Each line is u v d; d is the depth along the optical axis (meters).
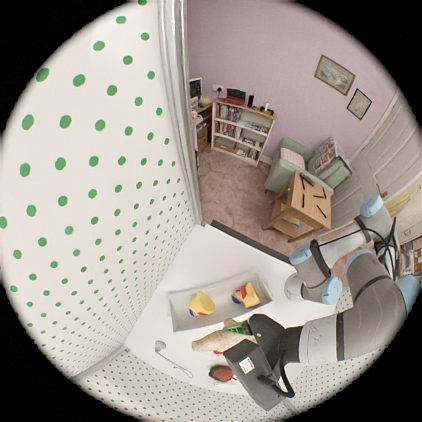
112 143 0.081
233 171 1.704
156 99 0.093
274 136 1.390
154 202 0.188
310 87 0.635
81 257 0.085
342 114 0.620
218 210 1.433
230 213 1.421
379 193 0.451
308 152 1.183
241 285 0.388
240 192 1.551
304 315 0.320
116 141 0.084
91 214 0.089
